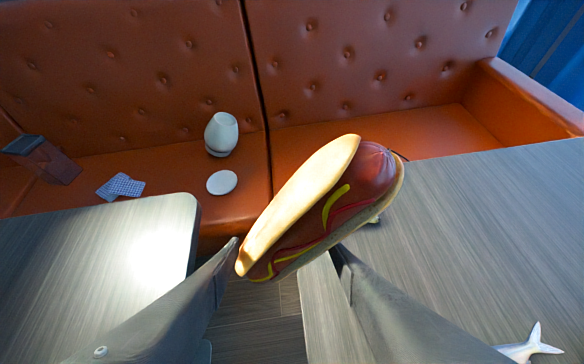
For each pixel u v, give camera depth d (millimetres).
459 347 61
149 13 813
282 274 168
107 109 994
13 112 970
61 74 897
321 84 1026
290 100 1057
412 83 1063
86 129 1039
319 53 946
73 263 447
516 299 352
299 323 997
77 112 990
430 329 67
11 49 835
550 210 436
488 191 472
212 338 988
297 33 897
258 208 849
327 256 416
